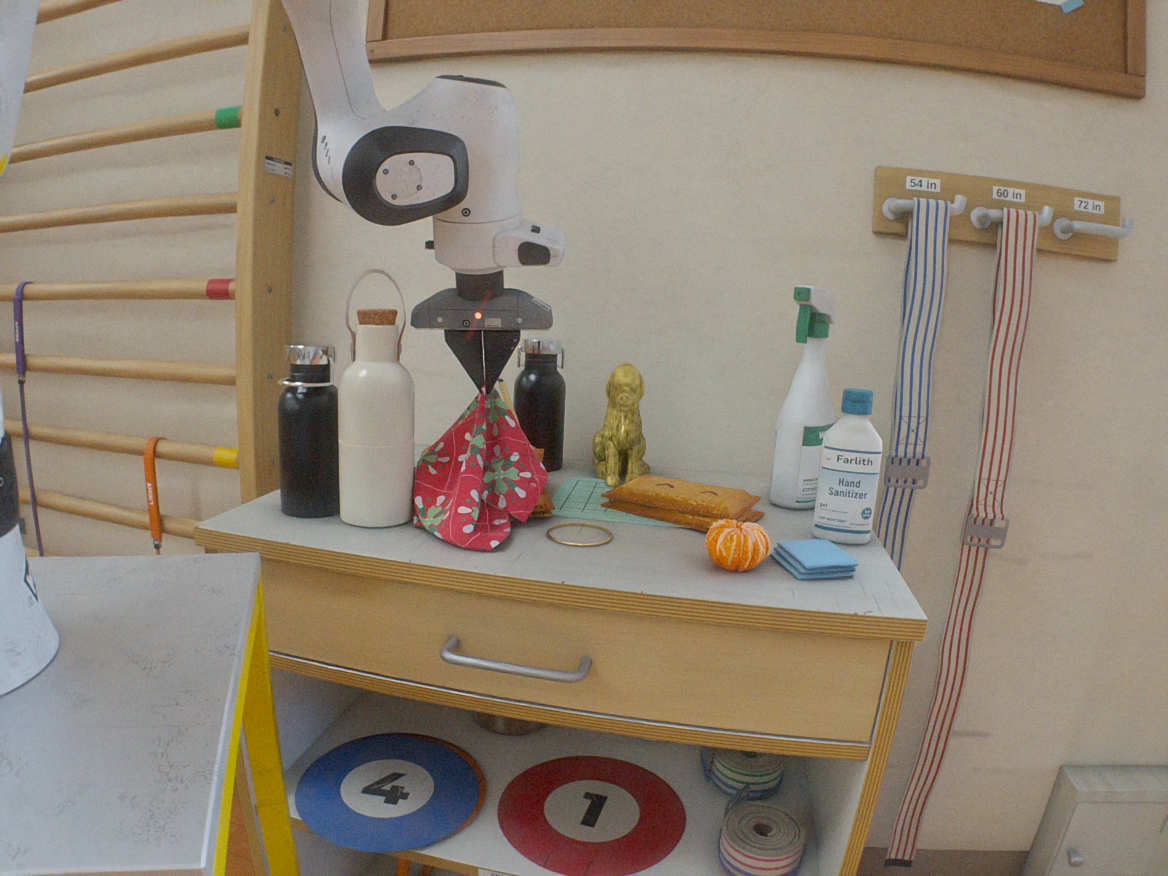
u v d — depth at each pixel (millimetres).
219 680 381
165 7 1123
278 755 599
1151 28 822
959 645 993
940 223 879
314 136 659
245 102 980
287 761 833
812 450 848
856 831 608
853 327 997
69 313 1275
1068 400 948
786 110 963
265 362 1082
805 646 592
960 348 971
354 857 1019
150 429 1272
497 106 604
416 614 660
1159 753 995
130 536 1330
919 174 924
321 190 1121
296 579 682
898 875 1123
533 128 1038
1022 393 962
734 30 938
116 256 1227
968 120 912
